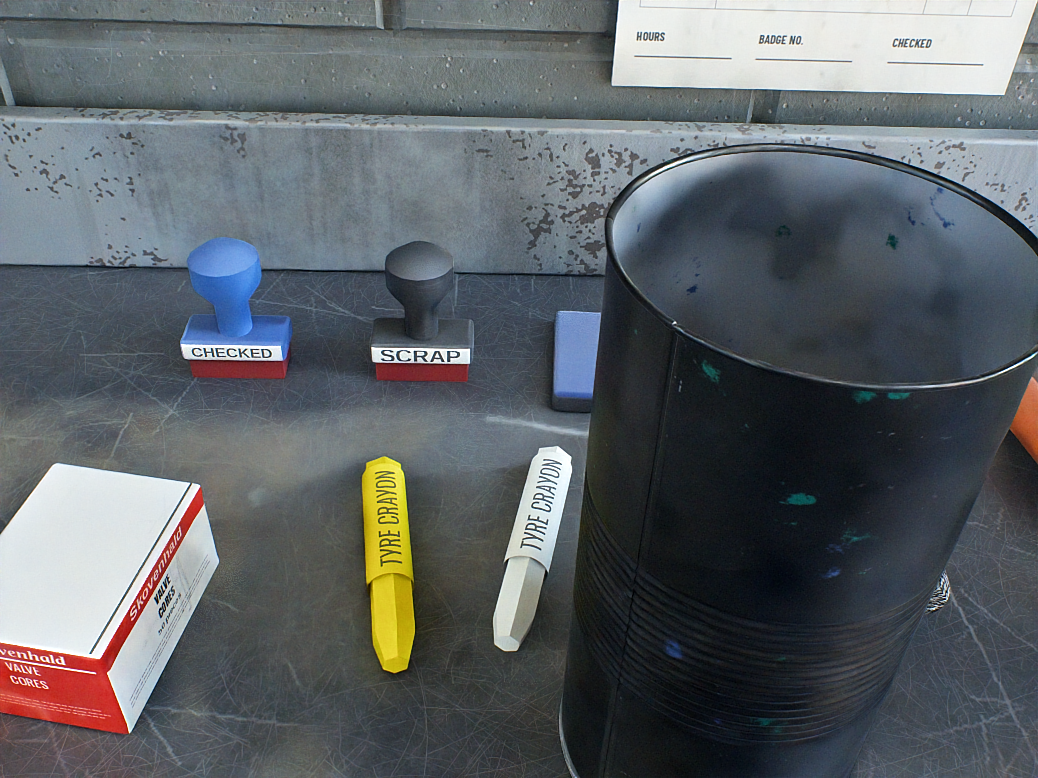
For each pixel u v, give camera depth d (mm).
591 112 551
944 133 529
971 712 367
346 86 541
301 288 560
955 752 355
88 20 517
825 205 277
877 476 208
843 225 279
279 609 393
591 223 554
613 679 288
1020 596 409
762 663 251
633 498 243
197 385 494
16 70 537
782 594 233
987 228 249
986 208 248
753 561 229
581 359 499
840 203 275
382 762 345
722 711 266
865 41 522
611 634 279
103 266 570
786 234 285
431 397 492
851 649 250
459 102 547
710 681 260
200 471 449
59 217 548
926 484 213
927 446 205
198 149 523
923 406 197
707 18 513
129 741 348
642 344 218
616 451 244
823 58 527
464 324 499
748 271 293
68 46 526
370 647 381
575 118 554
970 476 221
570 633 321
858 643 248
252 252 466
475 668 375
